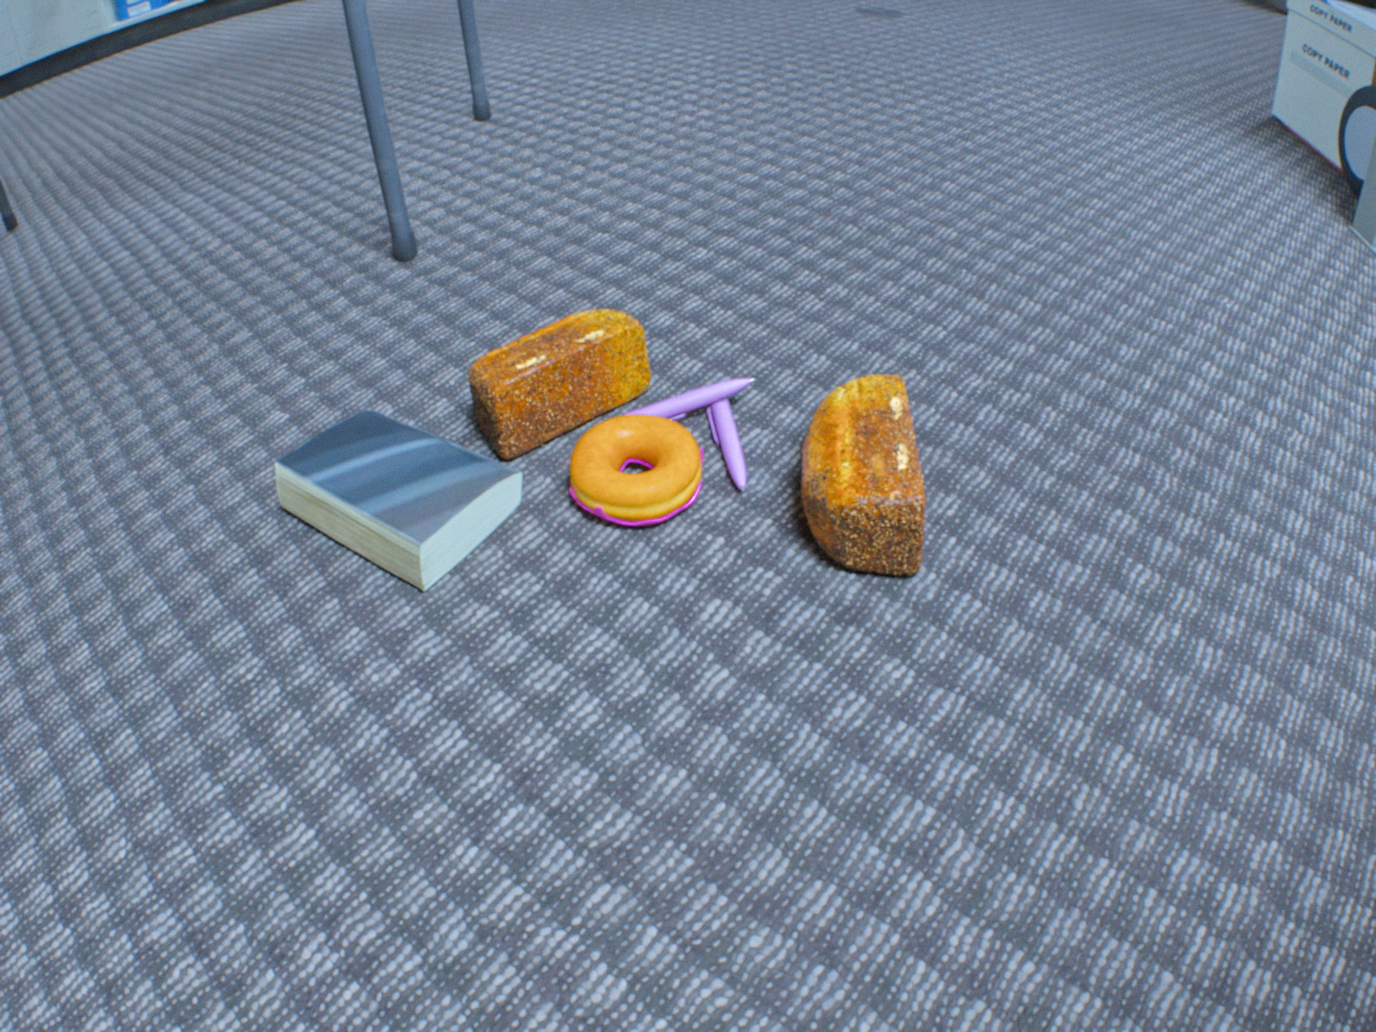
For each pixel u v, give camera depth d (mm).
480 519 682
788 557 666
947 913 469
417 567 643
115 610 661
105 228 1272
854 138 1222
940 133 1235
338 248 1078
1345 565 619
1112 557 645
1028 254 969
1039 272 940
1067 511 682
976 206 1057
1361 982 389
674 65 1514
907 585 640
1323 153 1255
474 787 545
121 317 1025
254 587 673
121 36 2640
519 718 580
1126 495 691
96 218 1318
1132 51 1641
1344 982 392
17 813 521
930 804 519
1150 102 1387
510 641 625
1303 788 491
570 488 705
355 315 952
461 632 633
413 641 629
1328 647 566
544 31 1779
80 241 1252
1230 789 500
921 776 533
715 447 756
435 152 1286
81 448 827
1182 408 766
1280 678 553
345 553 694
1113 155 1191
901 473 614
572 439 773
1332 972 399
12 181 1645
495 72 1573
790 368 828
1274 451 720
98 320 1030
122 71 2325
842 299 908
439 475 691
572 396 758
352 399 839
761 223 1035
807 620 624
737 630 622
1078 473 712
